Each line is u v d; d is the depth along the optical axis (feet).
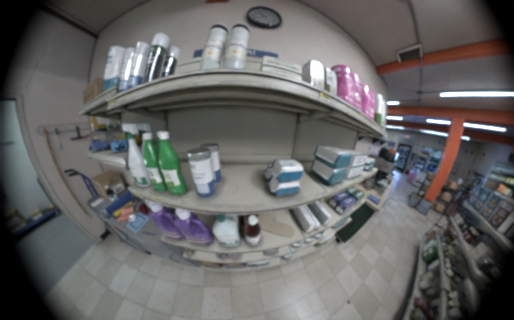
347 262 1.370
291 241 1.208
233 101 1.101
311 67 0.636
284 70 0.611
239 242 1.136
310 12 1.005
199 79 0.455
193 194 0.816
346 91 0.803
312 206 1.925
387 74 1.880
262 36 1.273
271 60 0.567
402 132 7.728
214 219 1.544
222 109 1.499
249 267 1.677
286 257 1.887
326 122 1.996
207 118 1.482
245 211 0.839
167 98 0.594
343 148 2.398
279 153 1.956
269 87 0.558
